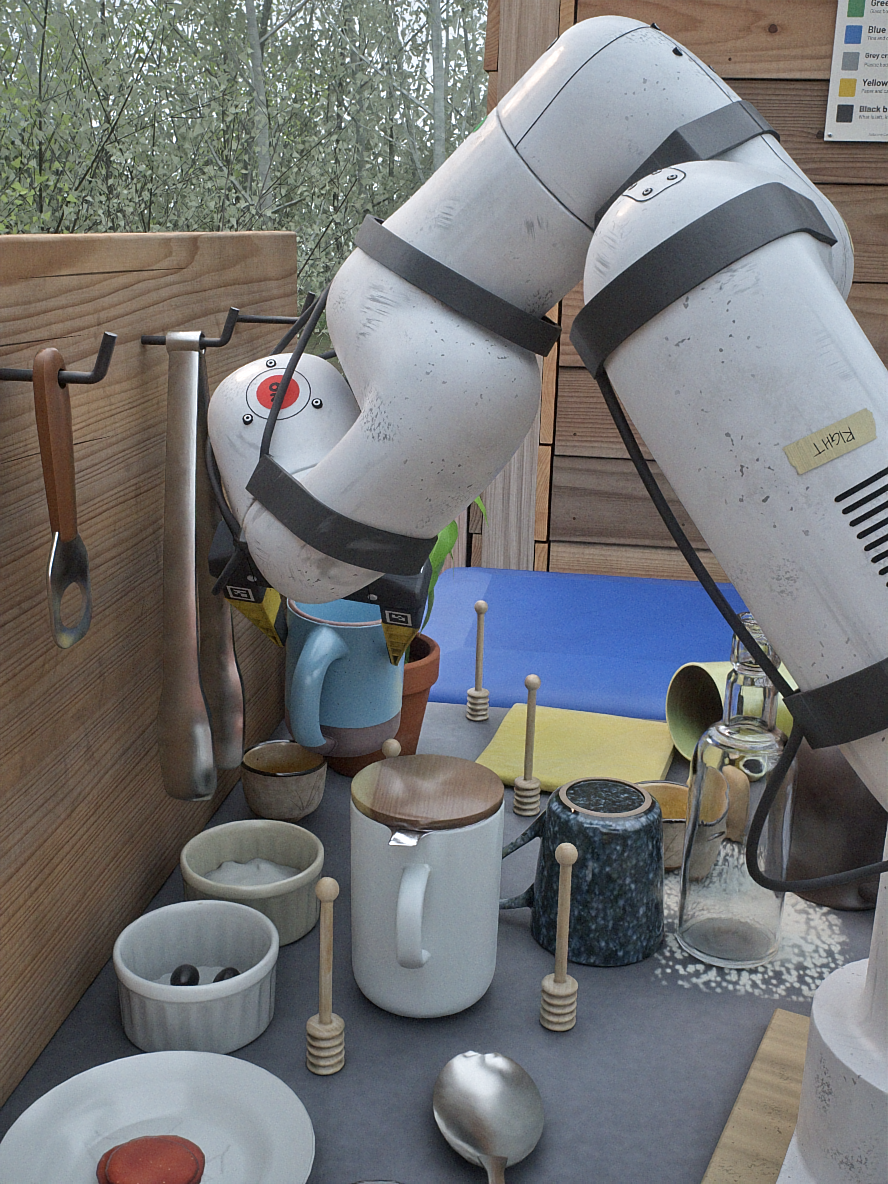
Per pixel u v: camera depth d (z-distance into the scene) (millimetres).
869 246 1667
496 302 527
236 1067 633
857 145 1636
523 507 1831
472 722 1127
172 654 744
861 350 395
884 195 1650
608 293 413
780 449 397
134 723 768
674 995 734
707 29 1623
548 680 1301
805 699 426
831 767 806
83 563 605
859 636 401
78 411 660
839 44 1600
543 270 532
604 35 497
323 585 594
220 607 802
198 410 756
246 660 995
